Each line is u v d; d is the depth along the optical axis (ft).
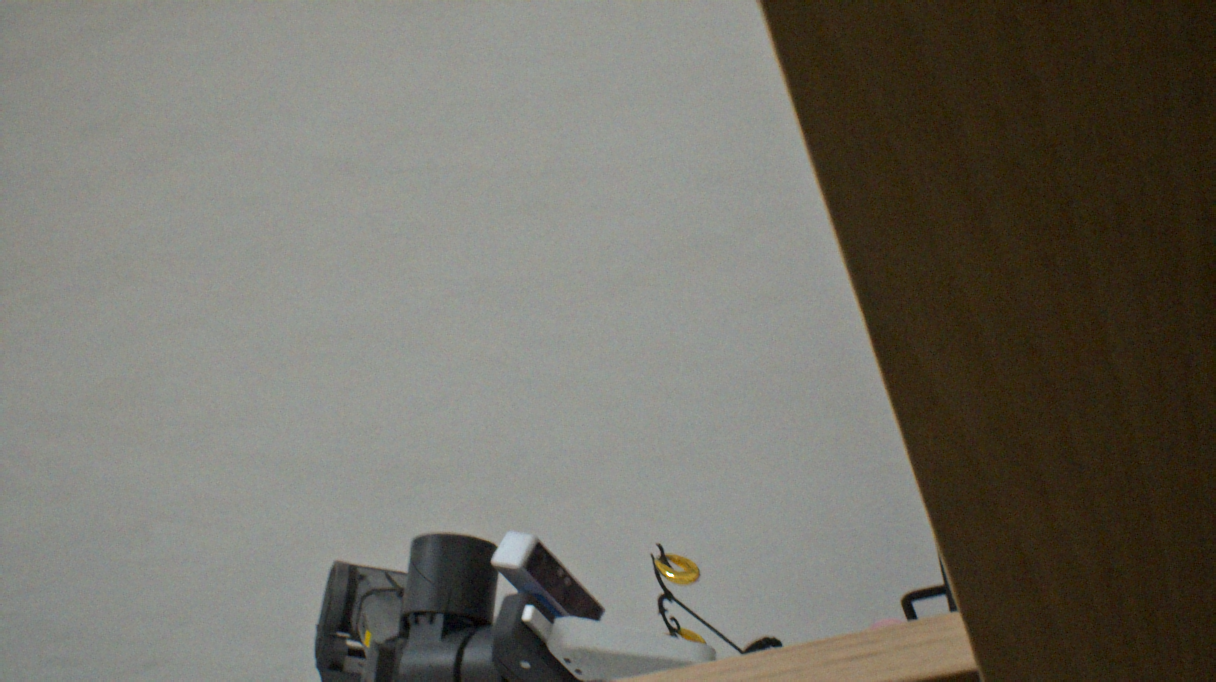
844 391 4.720
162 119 5.712
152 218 5.611
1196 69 0.983
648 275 5.002
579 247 5.098
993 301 1.130
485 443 5.012
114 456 5.397
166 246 5.562
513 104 5.308
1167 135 1.022
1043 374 1.188
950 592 3.514
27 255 5.727
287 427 5.233
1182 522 1.327
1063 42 0.967
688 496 4.774
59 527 5.386
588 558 4.814
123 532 5.308
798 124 1.013
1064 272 1.110
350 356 5.235
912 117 1.007
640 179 5.098
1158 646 1.467
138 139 5.720
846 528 4.611
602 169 5.147
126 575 5.262
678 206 5.035
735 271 4.921
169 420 5.372
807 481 4.681
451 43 5.442
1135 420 1.229
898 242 1.086
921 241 1.086
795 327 4.817
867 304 1.130
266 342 5.342
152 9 5.858
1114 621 1.435
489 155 5.283
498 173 5.255
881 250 1.091
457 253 5.220
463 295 5.173
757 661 2.356
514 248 5.164
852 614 4.542
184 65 5.748
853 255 1.094
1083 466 1.270
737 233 4.952
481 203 5.244
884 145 1.023
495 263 5.170
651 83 5.178
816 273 4.843
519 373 5.042
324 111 5.519
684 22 5.202
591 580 4.793
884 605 4.522
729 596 4.658
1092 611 1.422
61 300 5.631
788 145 4.981
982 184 1.049
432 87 5.417
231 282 5.445
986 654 1.471
